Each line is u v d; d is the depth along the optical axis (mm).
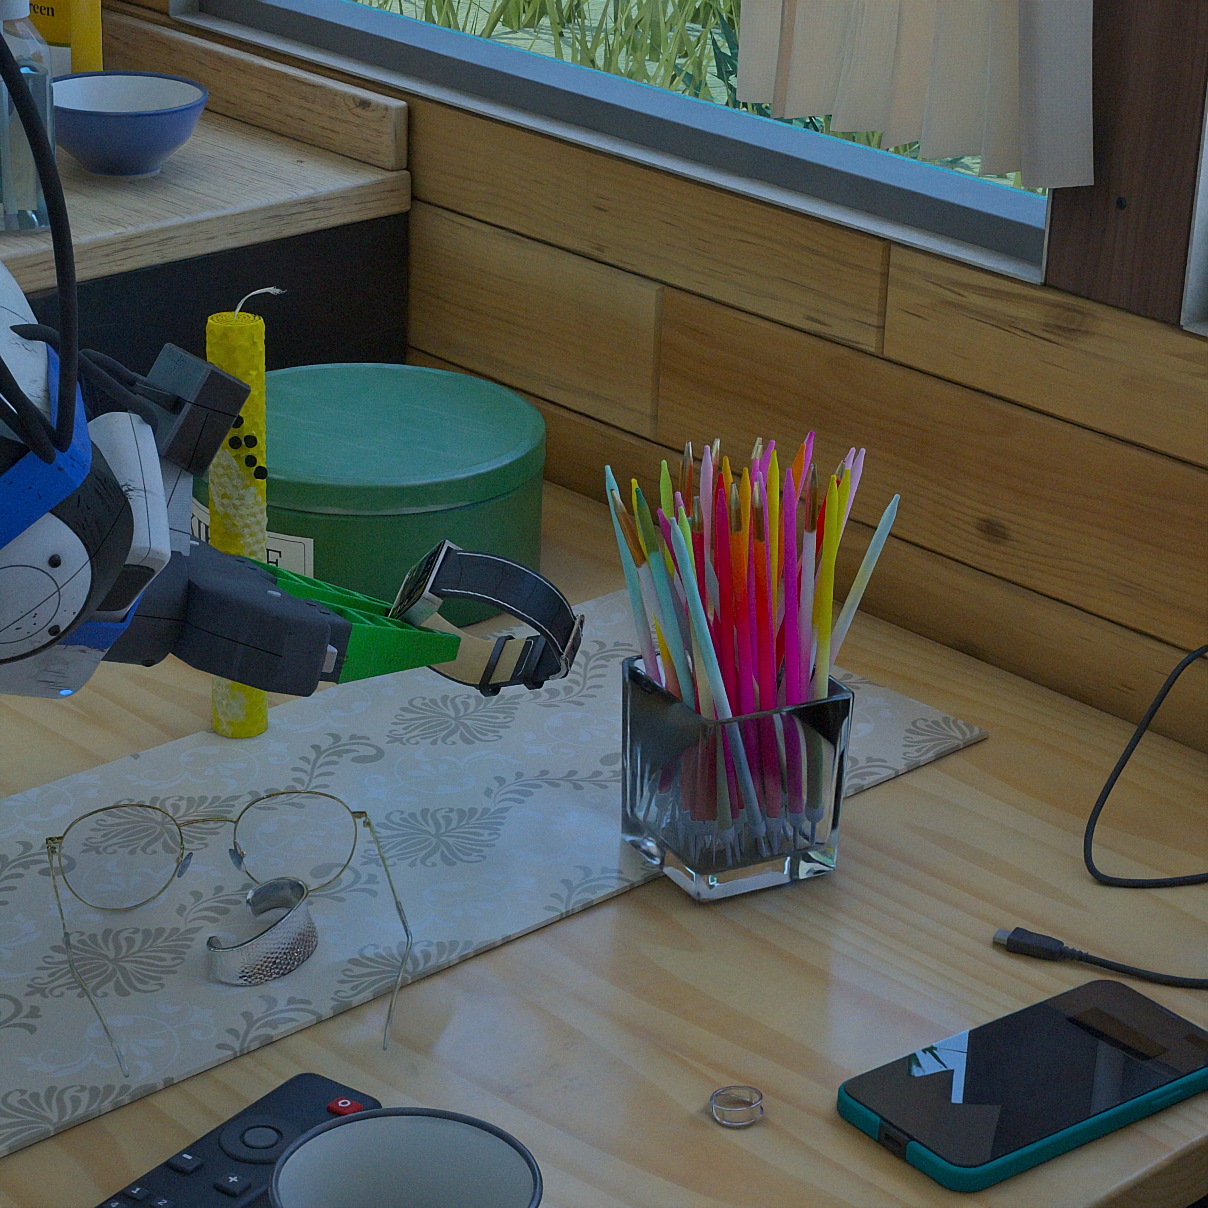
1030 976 1260
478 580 1284
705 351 1649
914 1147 1124
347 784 1390
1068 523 1493
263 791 1381
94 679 1492
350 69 1808
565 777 1405
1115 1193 1119
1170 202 1399
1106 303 1442
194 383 1216
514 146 1720
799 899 1313
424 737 1438
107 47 1954
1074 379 1468
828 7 1485
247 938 1258
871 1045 1205
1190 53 1371
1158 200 1404
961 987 1250
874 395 1566
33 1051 1172
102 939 1253
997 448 1514
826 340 1585
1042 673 1530
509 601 1281
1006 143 1430
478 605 1567
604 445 1727
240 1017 1201
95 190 1721
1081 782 1428
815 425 1602
